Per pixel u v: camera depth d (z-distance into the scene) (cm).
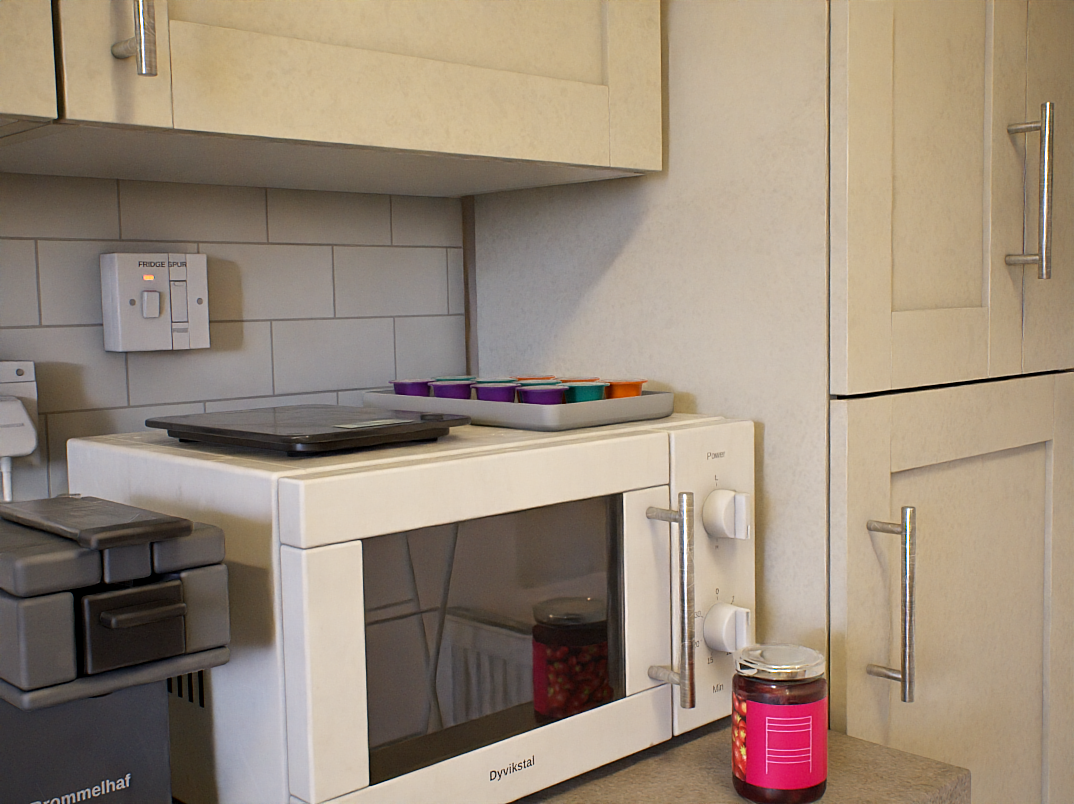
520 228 132.0
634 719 97.9
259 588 80.1
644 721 98.8
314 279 125.0
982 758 126.1
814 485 107.2
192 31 81.2
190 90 81.3
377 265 130.3
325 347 126.3
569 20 105.8
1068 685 137.7
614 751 96.5
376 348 130.7
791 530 109.3
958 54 116.0
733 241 111.6
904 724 115.0
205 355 117.1
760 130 108.6
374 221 129.8
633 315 121.1
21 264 105.0
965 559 121.7
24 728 74.2
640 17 110.8
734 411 112.9
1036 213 126.9
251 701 81.9
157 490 89.7
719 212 112.5
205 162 98.9
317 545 76.7
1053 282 130.4
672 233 116.7
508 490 87.4
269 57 85.2
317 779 77.4
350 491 78.1
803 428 107.6
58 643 67.0
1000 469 125.9
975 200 119.6
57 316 107.3
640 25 110.8
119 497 94.4
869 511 107.6
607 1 107.9
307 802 77.8
